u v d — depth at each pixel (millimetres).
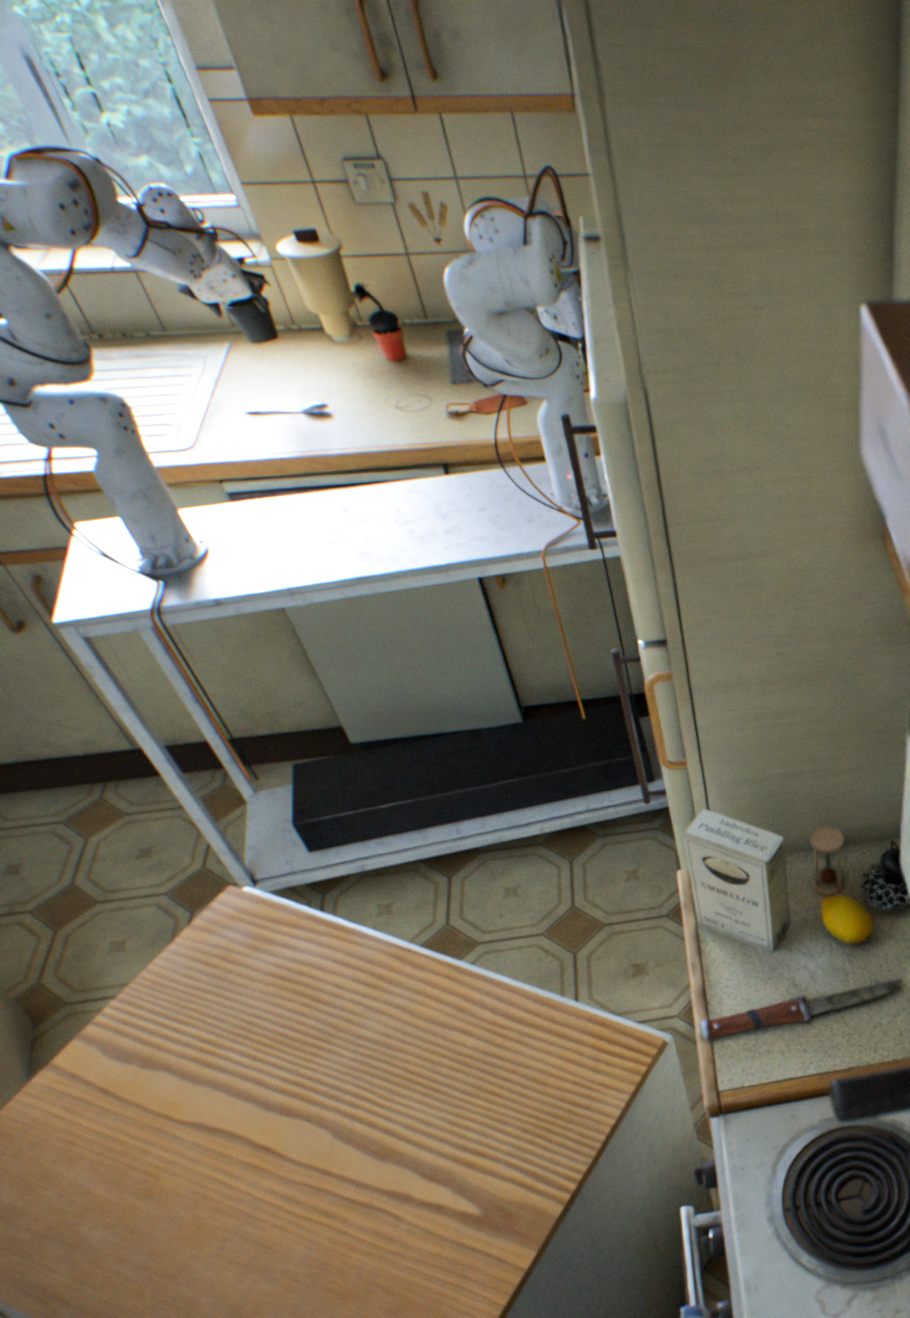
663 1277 1859
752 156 894
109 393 1786
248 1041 1490
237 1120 1415
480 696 2797
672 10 809
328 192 2378
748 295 977
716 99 858
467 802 2568
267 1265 1298
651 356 999
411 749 2614
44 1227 1314
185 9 2107
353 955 1589
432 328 2602
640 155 876
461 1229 1337
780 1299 1192
